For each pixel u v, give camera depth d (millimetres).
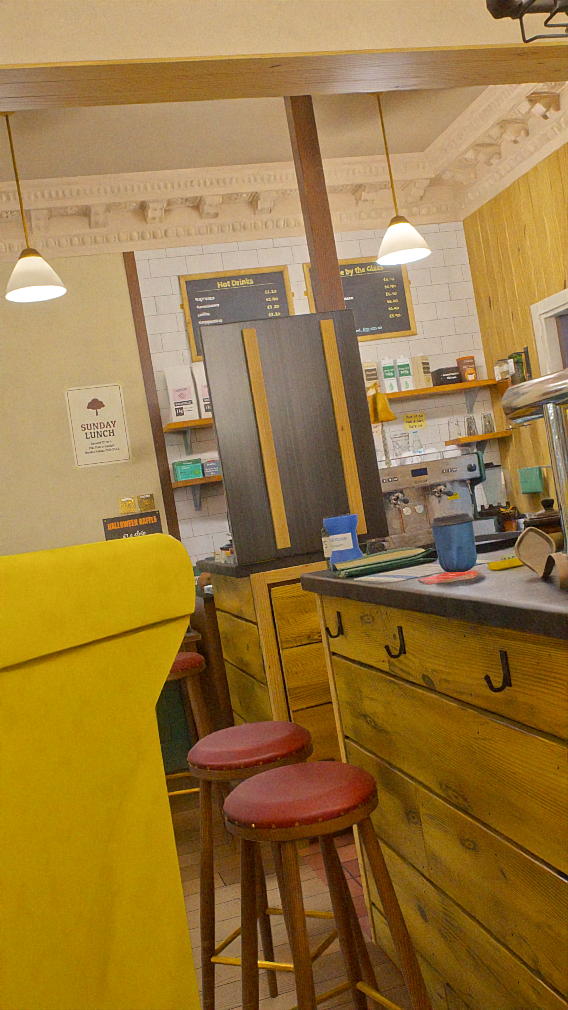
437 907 2241
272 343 3685
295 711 3627
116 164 4680
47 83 2590
